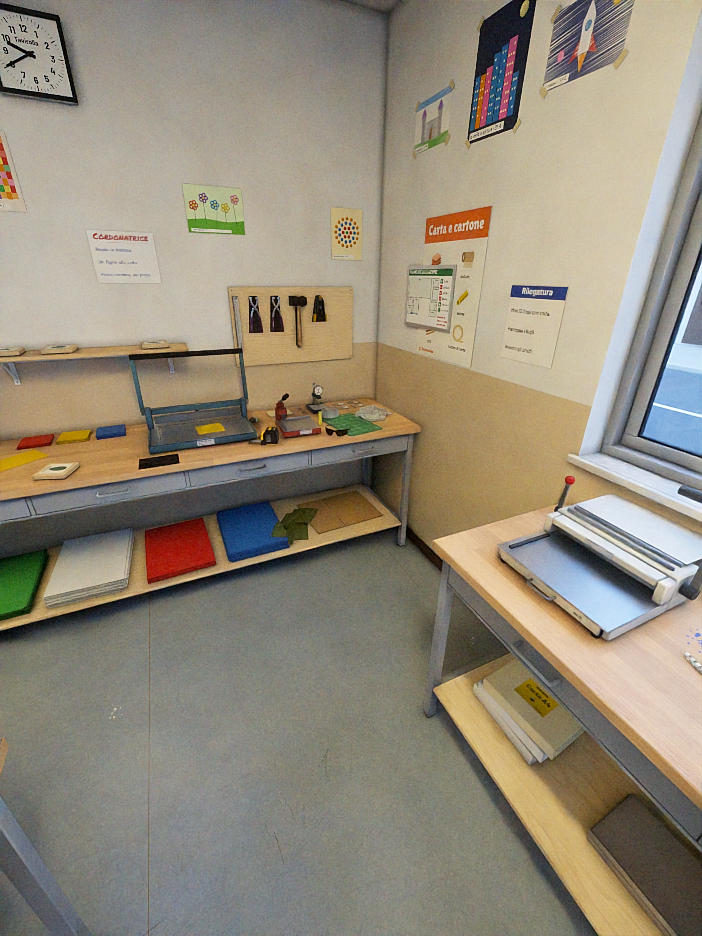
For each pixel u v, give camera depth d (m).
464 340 2.024
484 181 1.744
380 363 2.867
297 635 2.111
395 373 2.700
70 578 2.084
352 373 2.879
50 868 1.275
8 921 1.170
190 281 2.241
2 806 0.793
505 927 1.170
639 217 1.226
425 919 1.183
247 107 2.048
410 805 1.438
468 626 2.177
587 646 0.990
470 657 2.000
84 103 1.802
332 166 2.313
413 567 2.614
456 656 2.004
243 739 1.636
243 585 2.446
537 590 1.122
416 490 2.707
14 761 1.553
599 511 1.306
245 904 1.207
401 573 2.560
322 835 1.358
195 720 1.703
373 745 1.620
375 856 1.310
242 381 2.341
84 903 1.205
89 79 1.780
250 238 2.282
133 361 2.083
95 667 1.926
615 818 1.199
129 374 2.293
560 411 1.590
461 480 2.242
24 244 1.900
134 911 1.191
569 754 1.413
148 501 2.624
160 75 1.869
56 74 1.717
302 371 2.717
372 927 1.167
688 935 0.986
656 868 1.098
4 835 0.788
